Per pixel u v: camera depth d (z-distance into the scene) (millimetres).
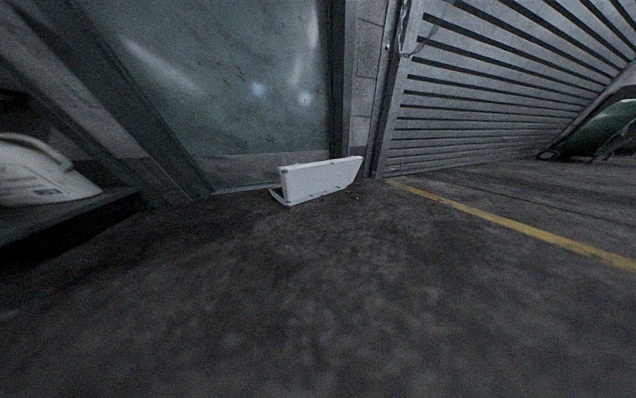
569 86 1228
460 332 219
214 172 786
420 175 1089
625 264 323
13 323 243
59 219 337
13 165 340
